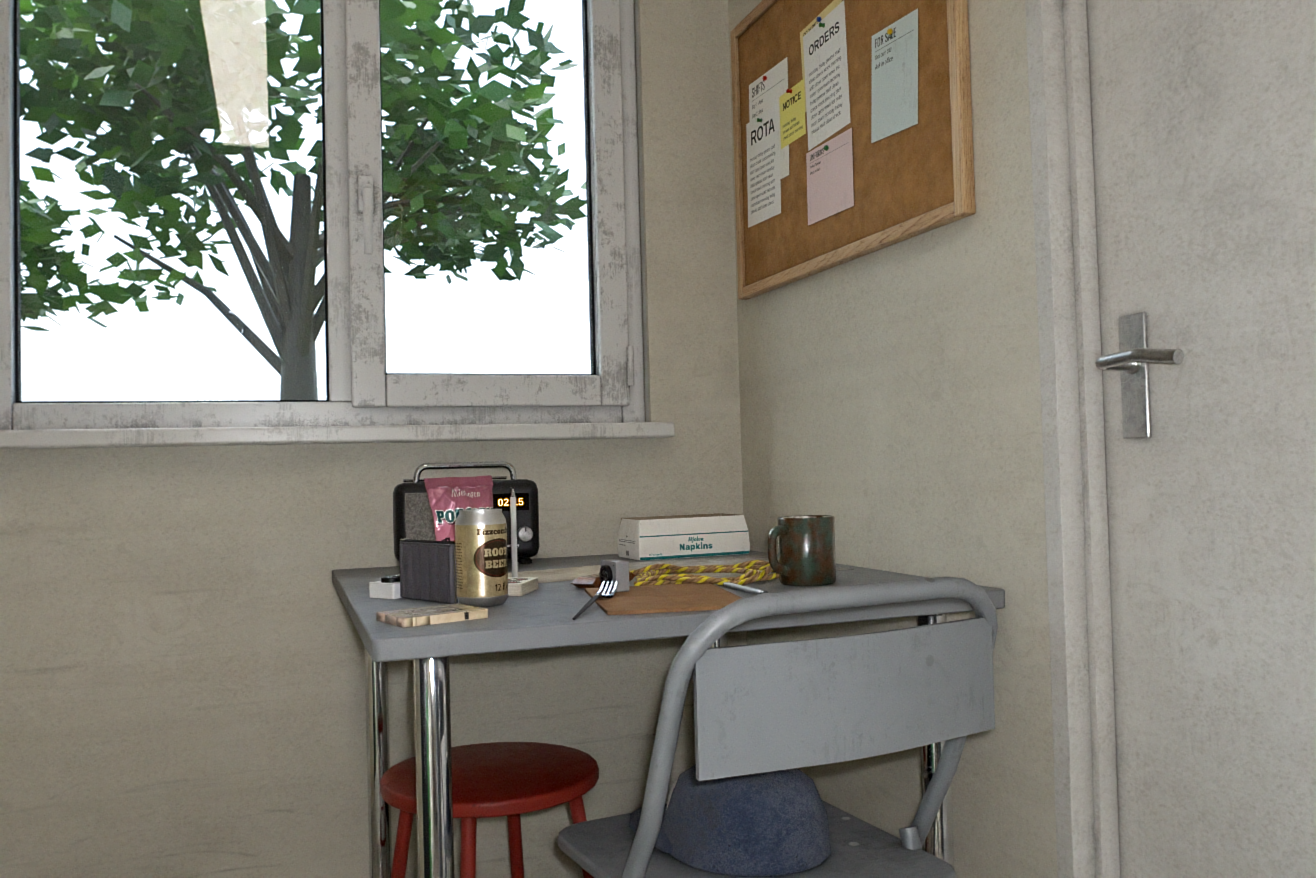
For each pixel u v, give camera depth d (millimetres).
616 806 2100
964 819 1511
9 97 1804
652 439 2154
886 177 1648
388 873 1854
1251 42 1111
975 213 1466
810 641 1015
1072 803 1297
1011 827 1413
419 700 1166
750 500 2181
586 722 2085
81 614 1790
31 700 1759
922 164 1556
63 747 1773
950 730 1093
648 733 2128
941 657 1090
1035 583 1361
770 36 2022
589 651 2092
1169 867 1233
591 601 1277
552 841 2053
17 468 1765
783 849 1162
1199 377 1183
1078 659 1307
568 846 1278
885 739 1045
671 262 2181
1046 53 1324
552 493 2078
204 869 1840
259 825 1874
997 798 1440
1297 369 1068
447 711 1175
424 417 2025
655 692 2136
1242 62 1122
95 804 1786
